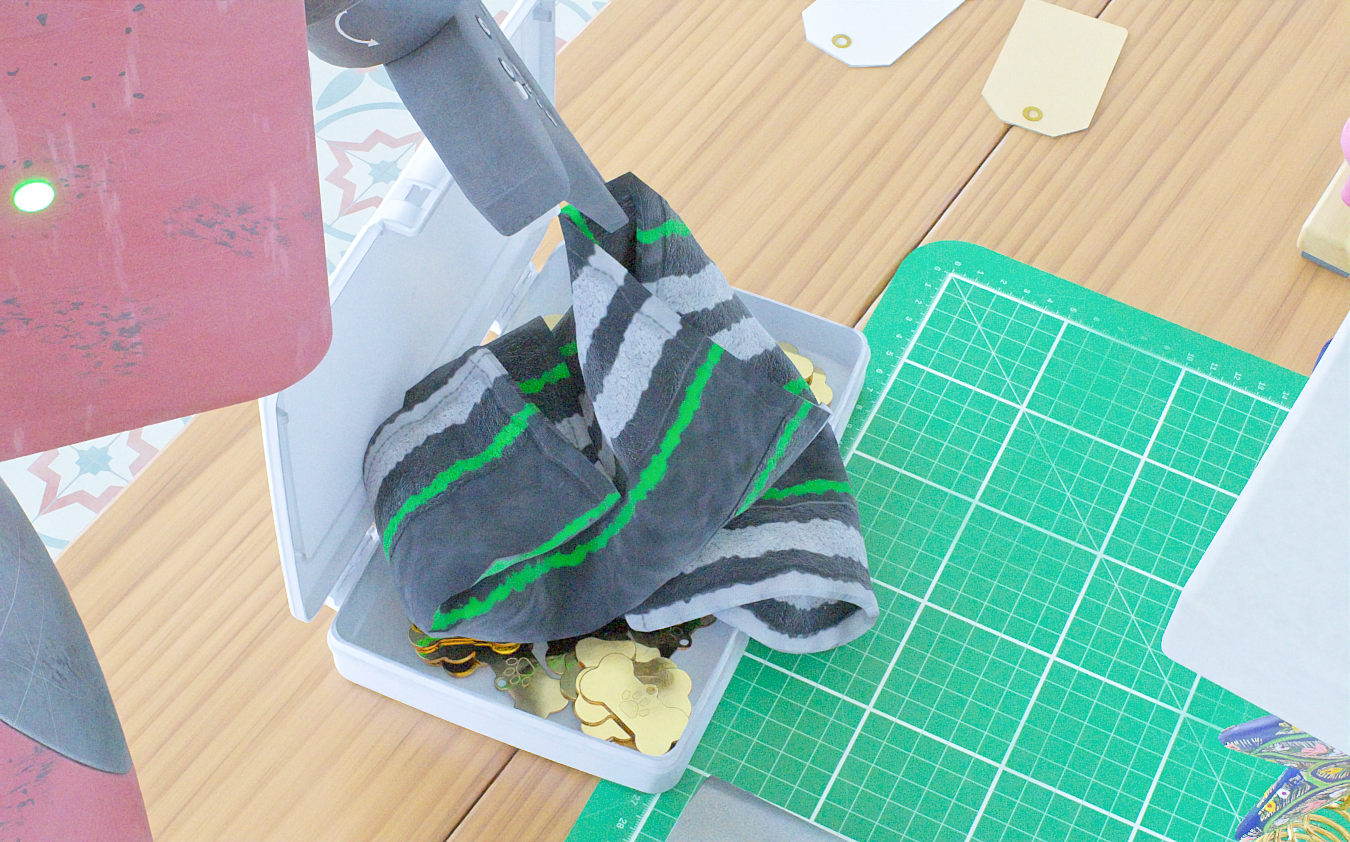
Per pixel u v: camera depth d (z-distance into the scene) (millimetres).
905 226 948
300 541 767
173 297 331
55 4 281
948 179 965
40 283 317
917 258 934
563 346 817
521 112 620
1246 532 419
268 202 325
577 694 795
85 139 300
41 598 444
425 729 794
